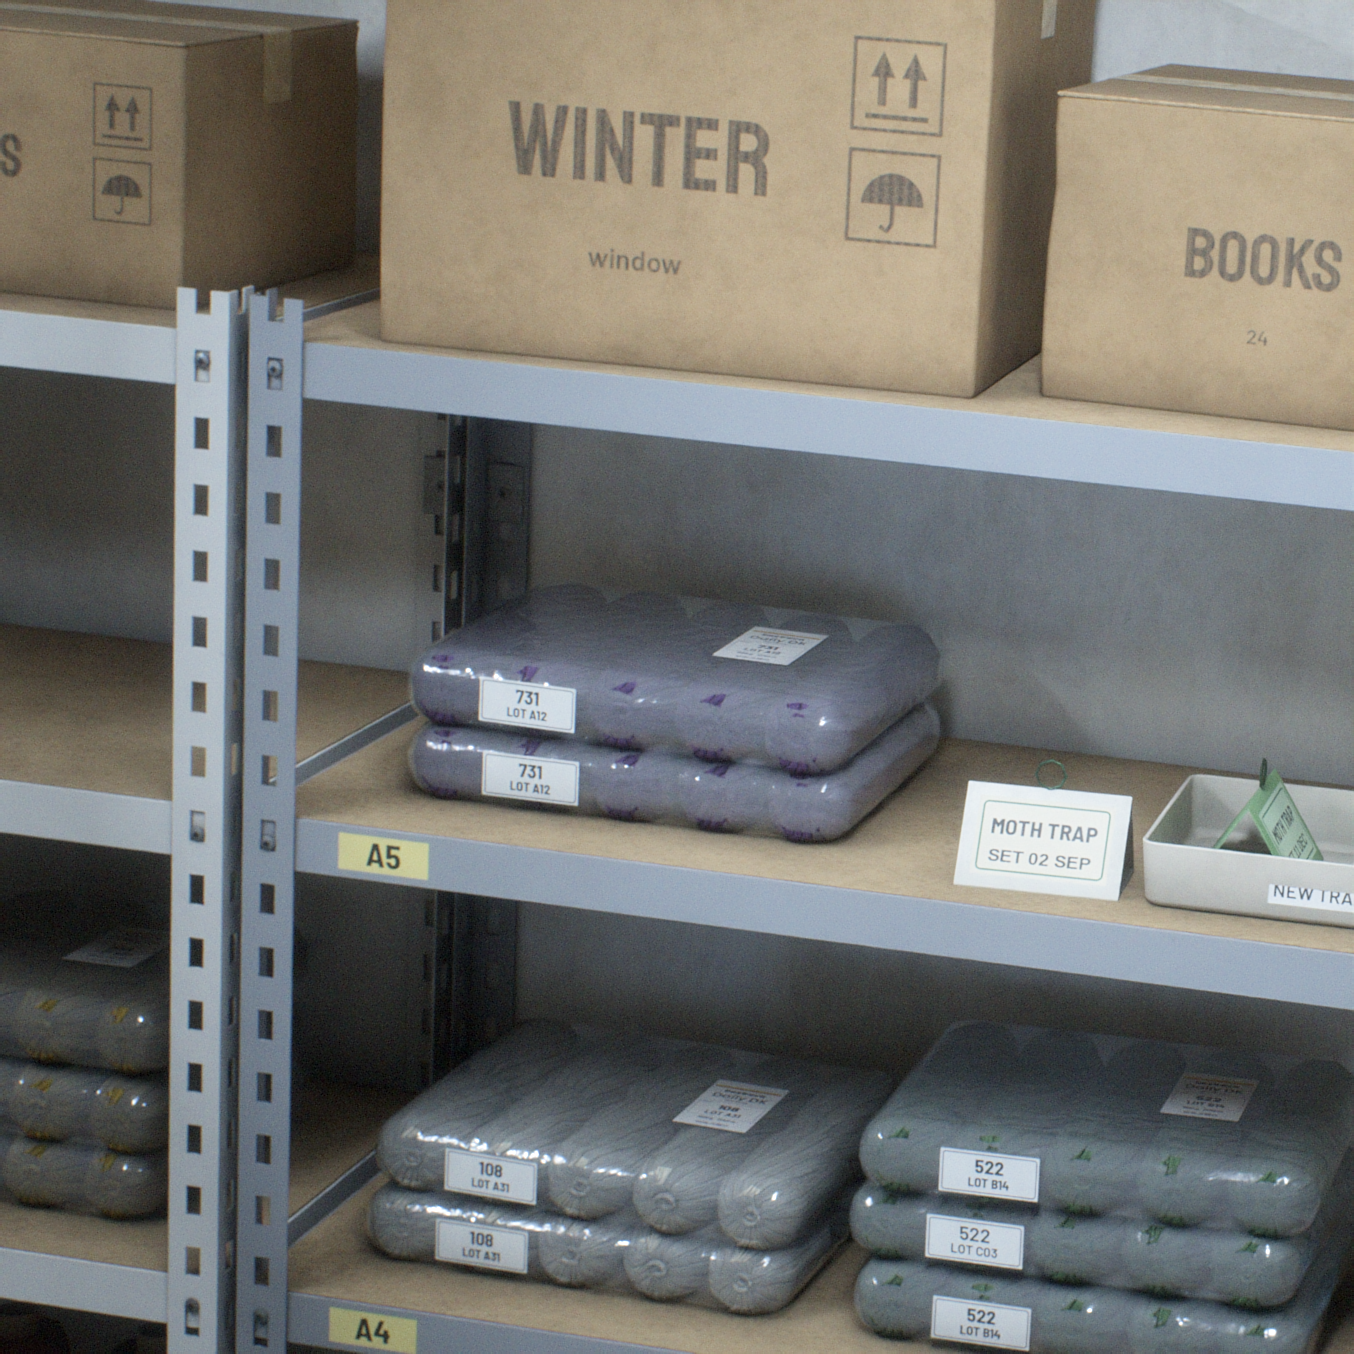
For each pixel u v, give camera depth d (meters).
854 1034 3.337
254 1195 2.971
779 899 2.833
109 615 3.397
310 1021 3.441
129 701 3.184
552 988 3.386
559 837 2.895
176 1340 3.012
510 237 2.799
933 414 2.731
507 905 3.372
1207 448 2.696
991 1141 2.920
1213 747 3.217
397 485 3.316
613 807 2.934
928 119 2.730
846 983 3.329
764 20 2.734
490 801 2.974
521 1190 3.005
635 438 3.263
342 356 2.813
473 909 3.379
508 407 2.795
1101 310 2.774
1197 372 2.765
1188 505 3.177
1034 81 2.858
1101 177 2.754
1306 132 2.710
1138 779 3.162
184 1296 3.002
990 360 2.811
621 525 3.282
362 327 2.891
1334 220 2.718
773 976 3.341
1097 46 3.112
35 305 2.887
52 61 2.882
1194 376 2.767
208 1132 2.967
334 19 3.125
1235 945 2.769
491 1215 3.025
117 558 3.384
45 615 3.410
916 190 2.742
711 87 2.751
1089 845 2.848
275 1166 2.962
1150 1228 2.917
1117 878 2.840
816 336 2.778
